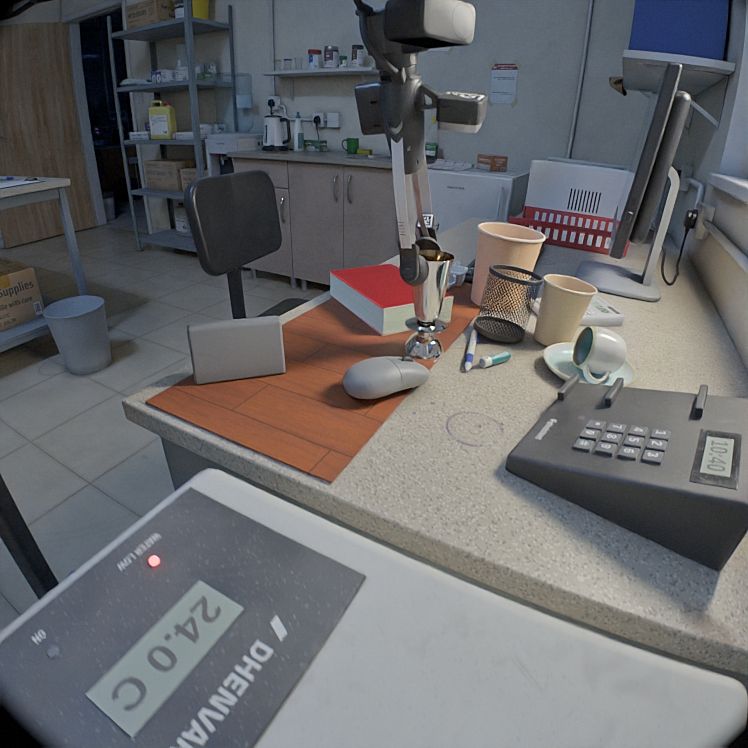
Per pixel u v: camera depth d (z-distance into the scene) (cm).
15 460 143.2
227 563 20.0
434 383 56.7
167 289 296.0
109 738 13.0
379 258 262.6
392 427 48.2
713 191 112.1
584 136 232.6
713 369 63.3
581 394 50.8
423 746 14.0
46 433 157.4
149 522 21.8
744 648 26.5
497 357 60.9
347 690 15.6
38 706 13.3
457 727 14.5
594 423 43.6
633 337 72.2
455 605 18.9
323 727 14.4
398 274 80.5
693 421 40.7
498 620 18.3
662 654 32.1
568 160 176.5
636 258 120.1
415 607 18.8
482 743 14.0
